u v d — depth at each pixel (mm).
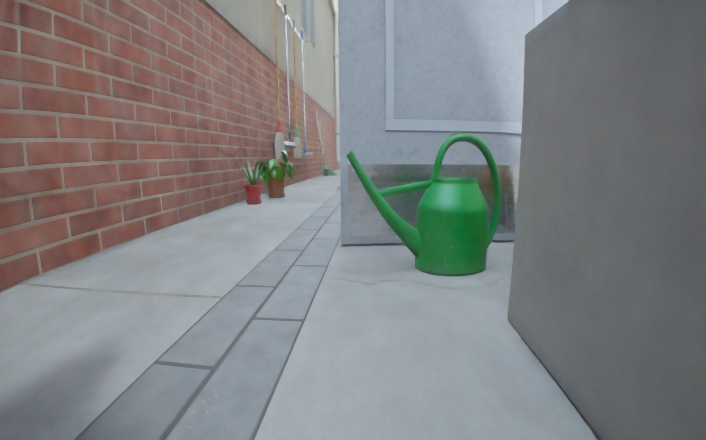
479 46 977
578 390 346
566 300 380
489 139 1030
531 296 475
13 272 708
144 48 1211
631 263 269
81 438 309
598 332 315
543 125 437
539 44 437
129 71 1135
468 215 768
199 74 1648
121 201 1122
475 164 1042
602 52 301
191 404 375
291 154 3608
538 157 454
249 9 2303
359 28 952
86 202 961
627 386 266
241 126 2222
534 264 467
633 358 261
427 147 1025
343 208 1045
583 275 346
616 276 290
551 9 965
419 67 980
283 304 649
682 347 204
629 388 263
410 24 957
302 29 4064
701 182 188
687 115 198
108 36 1016
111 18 1022
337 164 8140
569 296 373
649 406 235
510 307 553
